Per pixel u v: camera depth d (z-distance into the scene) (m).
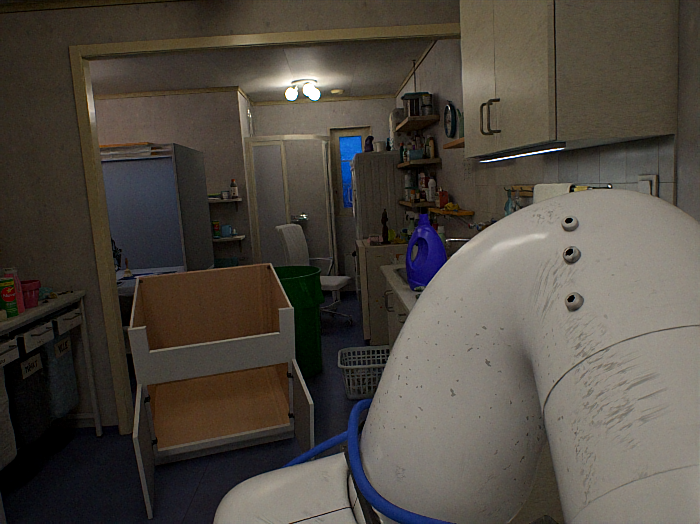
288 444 2.794
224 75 4.678
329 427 2.965
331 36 2.754
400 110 4.675
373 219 4.799
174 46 2.730
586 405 0.152
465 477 0.207
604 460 0.138
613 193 0.204
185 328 2.972
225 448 2.754
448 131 3.577
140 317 2.652
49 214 2.842
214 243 5.400
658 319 0.152
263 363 2.545
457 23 2.769
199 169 4.406
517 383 0.212
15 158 2.792
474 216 3.137
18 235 2.851
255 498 0.268
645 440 0.131
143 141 5.224
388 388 0.222
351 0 2.742
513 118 1.471
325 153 5.880
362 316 4.350
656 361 0.143
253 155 5.430
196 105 5.194
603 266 0.176
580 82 1.225
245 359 2.504
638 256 0.172
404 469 0.214
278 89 5.493
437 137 4.039
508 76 1.486
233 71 4.549
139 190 4.613
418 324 0.217
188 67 4.297
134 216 4.642
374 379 3.406
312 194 6.356
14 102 2.750
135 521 2.194
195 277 2.878
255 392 3.006
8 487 2.515
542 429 0.220
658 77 1.230
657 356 0.144
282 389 3.037
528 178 2.214
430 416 0.208
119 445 2.896
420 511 0.215
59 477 2.586
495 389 0.209
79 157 2.804
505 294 0.204
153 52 2.740
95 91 4.958
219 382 3.090
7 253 2.863
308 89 5.018
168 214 4.660
